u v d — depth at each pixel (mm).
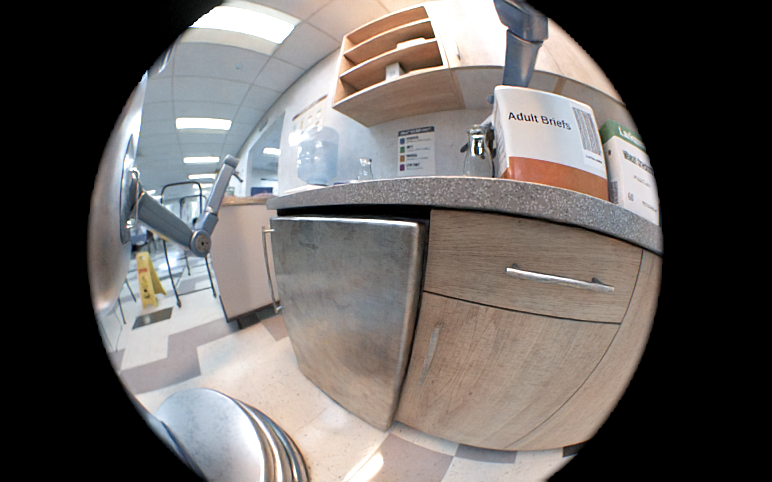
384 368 319
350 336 362
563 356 127
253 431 198
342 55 554
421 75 401
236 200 824
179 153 1769
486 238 210
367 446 356
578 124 87
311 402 549
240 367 625
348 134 1009
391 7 348
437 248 257
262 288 1071
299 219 401
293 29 496
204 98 847
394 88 505
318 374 556
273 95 1481
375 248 277
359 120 808
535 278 142
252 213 945
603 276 87
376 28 430
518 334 189
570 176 137
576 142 106
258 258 1028
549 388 132
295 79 1274
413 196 225
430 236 260
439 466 226
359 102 621
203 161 2931
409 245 242
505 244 194
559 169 148
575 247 125
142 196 136
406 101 597
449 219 238
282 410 463
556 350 140
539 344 163
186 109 787
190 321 792
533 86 229
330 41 757
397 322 277
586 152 97
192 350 552
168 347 428
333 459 278
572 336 122
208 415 159
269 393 534
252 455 117
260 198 966
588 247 108
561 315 141
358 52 544
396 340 285
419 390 322
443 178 196
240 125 1976
